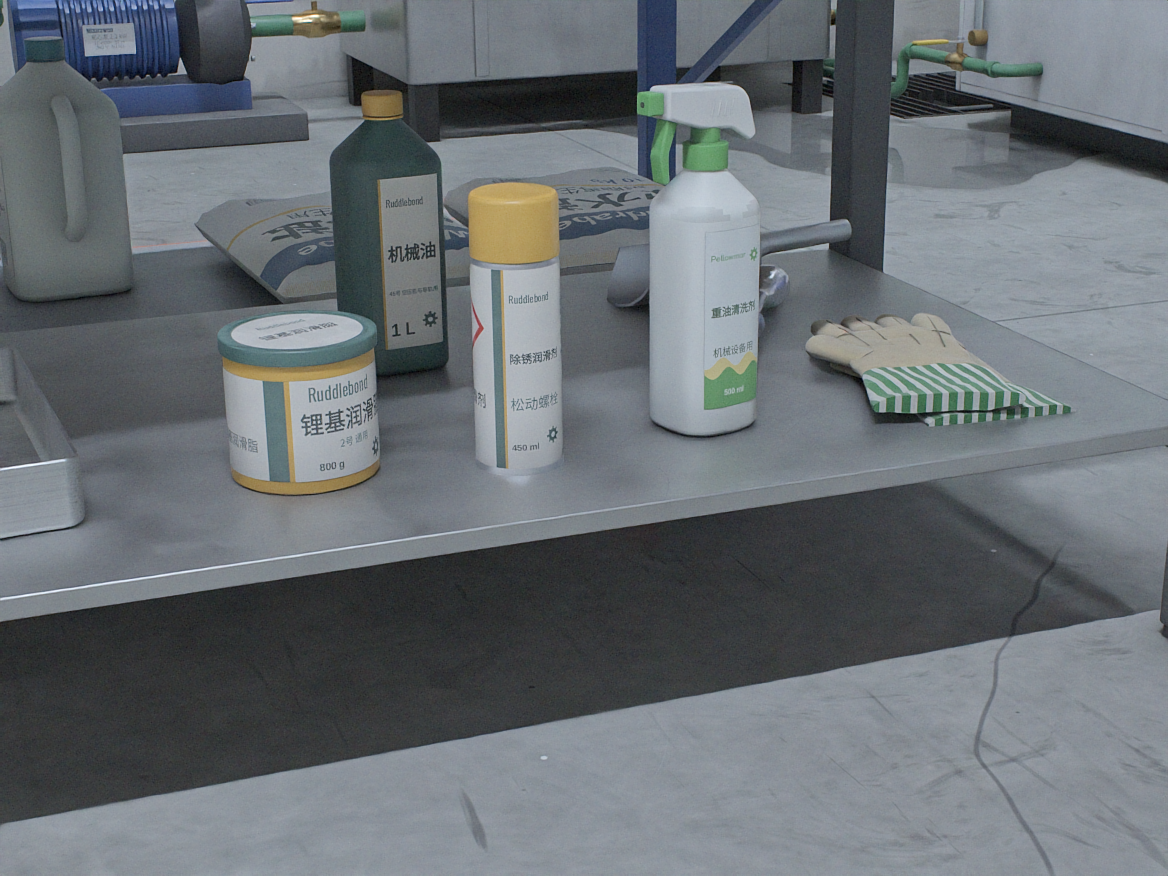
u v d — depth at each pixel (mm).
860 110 1895
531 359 1293
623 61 3865
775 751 1342
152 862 1211
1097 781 1295
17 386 1476
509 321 1282
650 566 1670
